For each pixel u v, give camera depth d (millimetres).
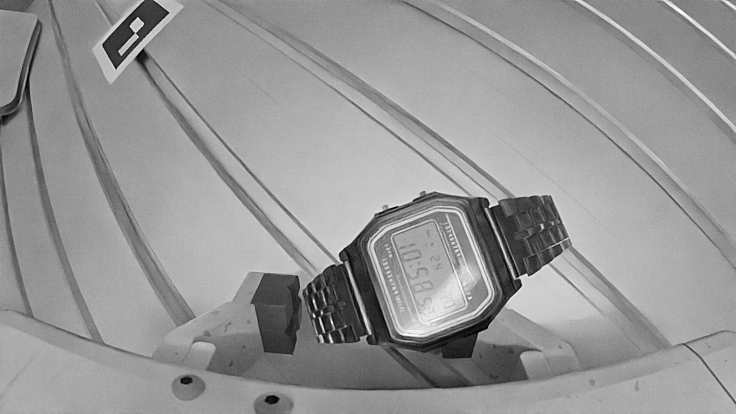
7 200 173
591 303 100
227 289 123
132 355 51
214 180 137
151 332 122
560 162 116
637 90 118
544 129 120
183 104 170
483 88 129
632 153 119
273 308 84
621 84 120
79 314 133
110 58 185
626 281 99
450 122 127
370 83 138
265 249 125
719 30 118
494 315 70
